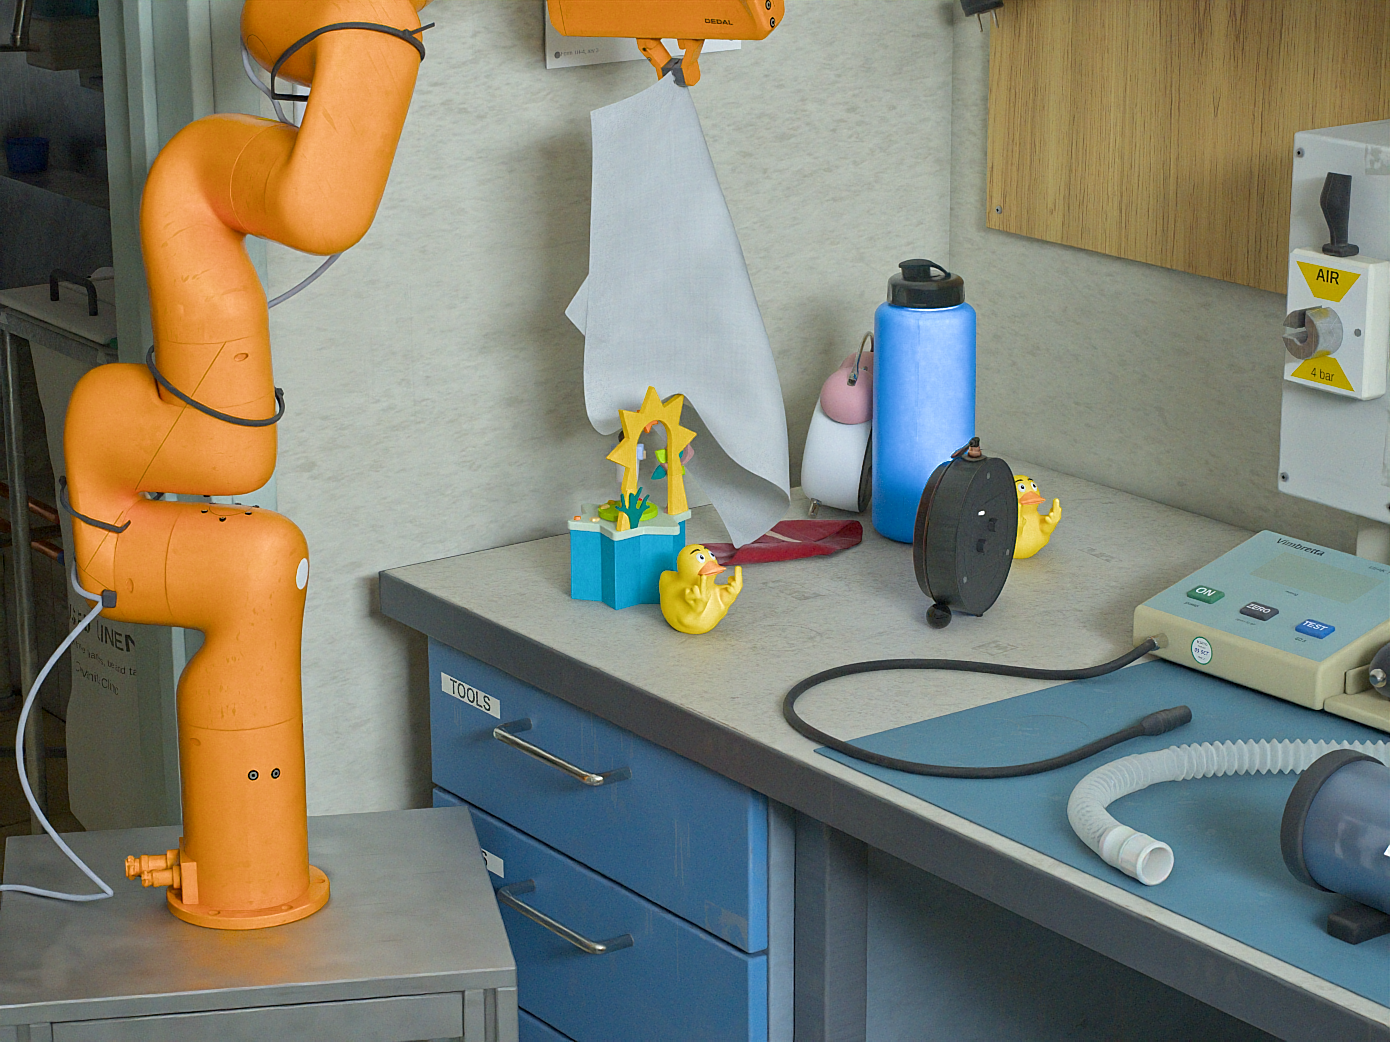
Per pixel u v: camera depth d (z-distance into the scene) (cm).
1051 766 223.1
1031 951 255.2
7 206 460.0
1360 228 239.0
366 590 278.2
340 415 272.7
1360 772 196.6
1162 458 289.8
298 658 241.4
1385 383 239.5
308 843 258.6
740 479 274.8
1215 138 275.4
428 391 277.4
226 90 258.1
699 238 262.7
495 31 273.3
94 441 233.9
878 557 274.5
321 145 223.3
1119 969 261.8
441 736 269.9
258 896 242.8
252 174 226.2
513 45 274.7
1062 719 233.9
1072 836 211.7
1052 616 258.3
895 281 273.6
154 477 234.3
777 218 295.9
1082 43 286.9
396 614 270.2
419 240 273.4
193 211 230.5
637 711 242.3
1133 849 203.3
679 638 253.3
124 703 370.2
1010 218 298.8
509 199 277.9
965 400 275.0
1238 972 192.9
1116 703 237.2
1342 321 238.9
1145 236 284.5
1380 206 237.1
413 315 274.8
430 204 273.3
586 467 289.3
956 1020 251.9
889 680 243.1
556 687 251.2
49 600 500.6
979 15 292.4
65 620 496.9
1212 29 273.5
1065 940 257.2
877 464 277.8
